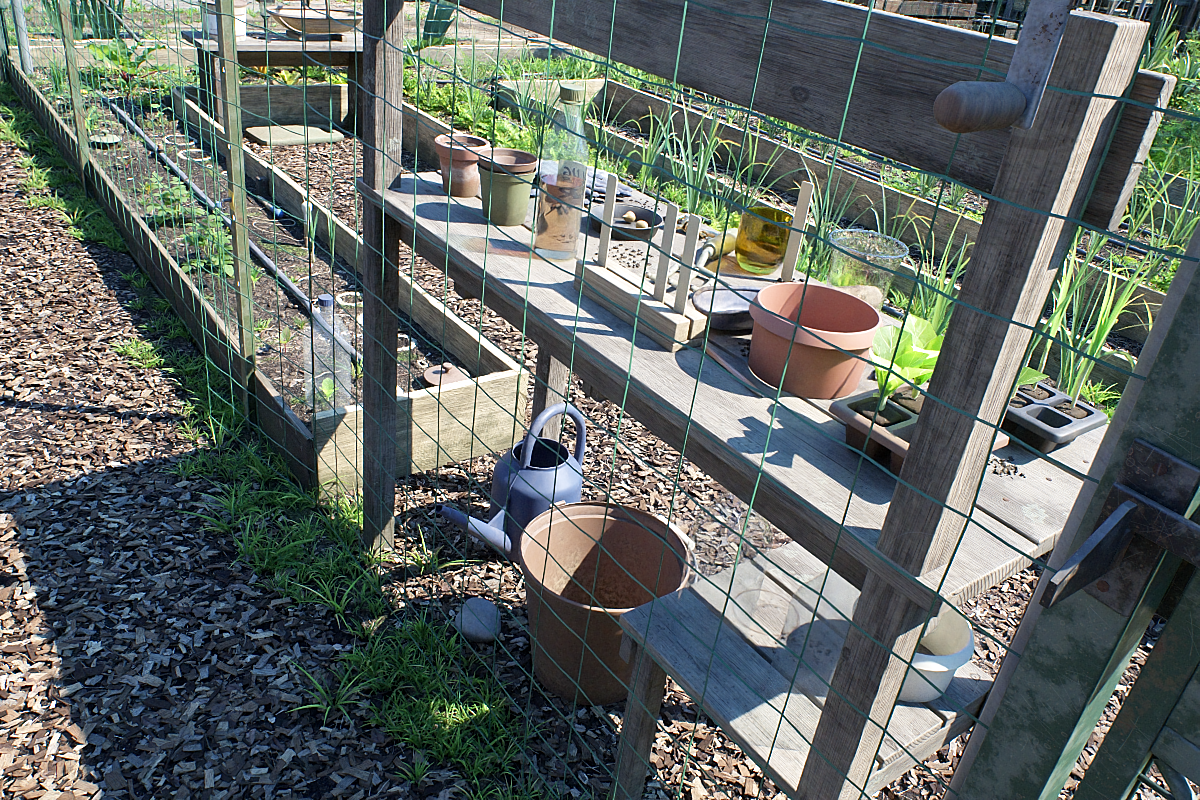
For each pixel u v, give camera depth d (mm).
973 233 3869
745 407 1043
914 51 766
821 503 894
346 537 1925
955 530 812
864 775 962
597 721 1606
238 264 2033
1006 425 1048
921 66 764
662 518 1705
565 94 1264
